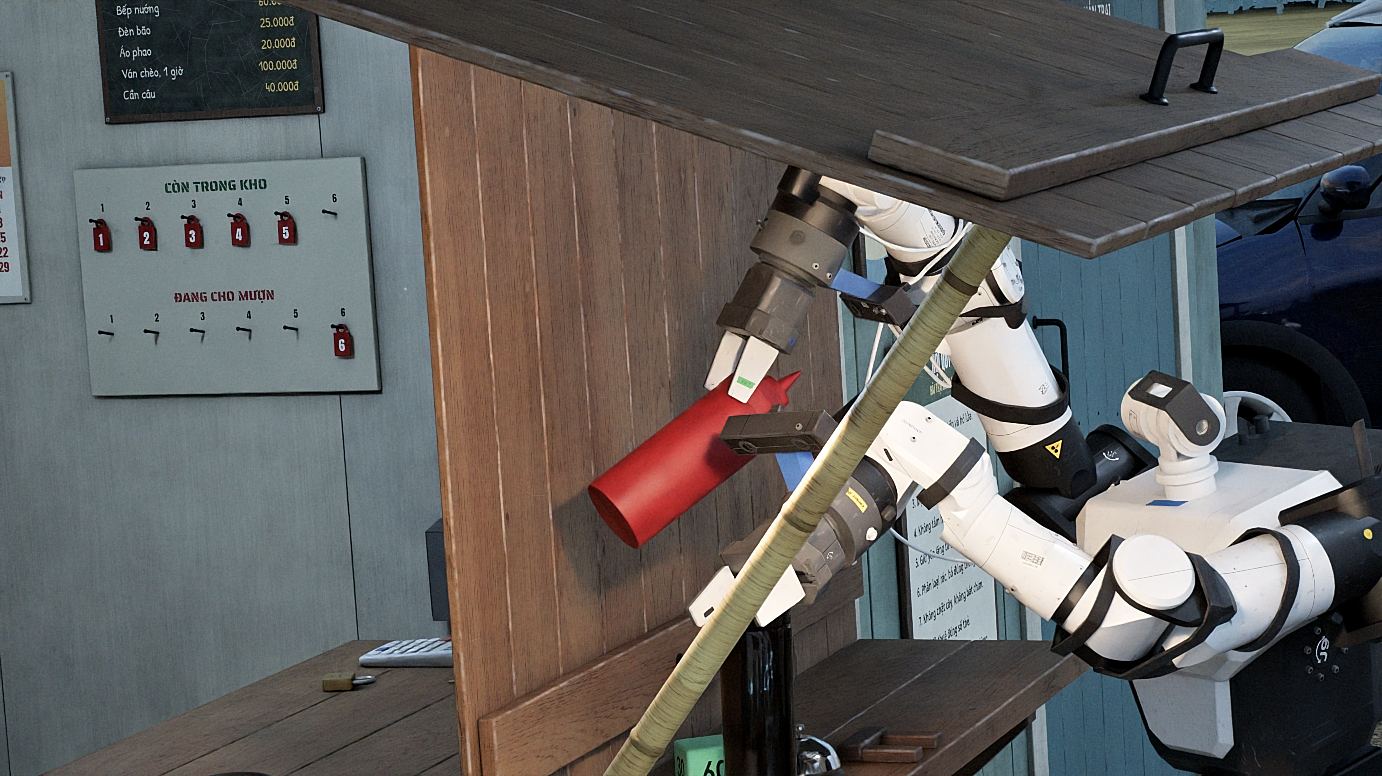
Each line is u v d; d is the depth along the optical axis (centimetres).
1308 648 352.5
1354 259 1031.5
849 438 262.2
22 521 741.1
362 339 704.7
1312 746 357.2
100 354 726.8
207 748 415.8
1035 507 373.5
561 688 361.8
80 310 729.5
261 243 710.1
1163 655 329.7
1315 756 358.5
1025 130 214.8
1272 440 370.1
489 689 350.4
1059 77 260.0
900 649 448.8
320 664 464.0
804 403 436.1
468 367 347.2
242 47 706.9
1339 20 1168.3
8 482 741.1
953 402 496.5
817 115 213.3
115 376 726.2
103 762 411.8
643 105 203.4
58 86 724.6
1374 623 340.1
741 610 267.5
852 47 247.1
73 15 721.3
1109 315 579.4
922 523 482.6
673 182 397.5
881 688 425.4
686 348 400.3
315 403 712.6
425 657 457.0
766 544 266.0
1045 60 267.5
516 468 357.2
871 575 466.5
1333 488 354.1
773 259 347.1
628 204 385.4
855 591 446.7
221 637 727.4
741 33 239.5
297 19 701.7
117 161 721.9
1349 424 1034.4
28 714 746.7
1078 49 279.8
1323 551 335.7
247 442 719.4
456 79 345.8
